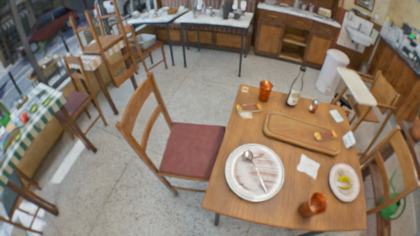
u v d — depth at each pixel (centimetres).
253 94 90.1
